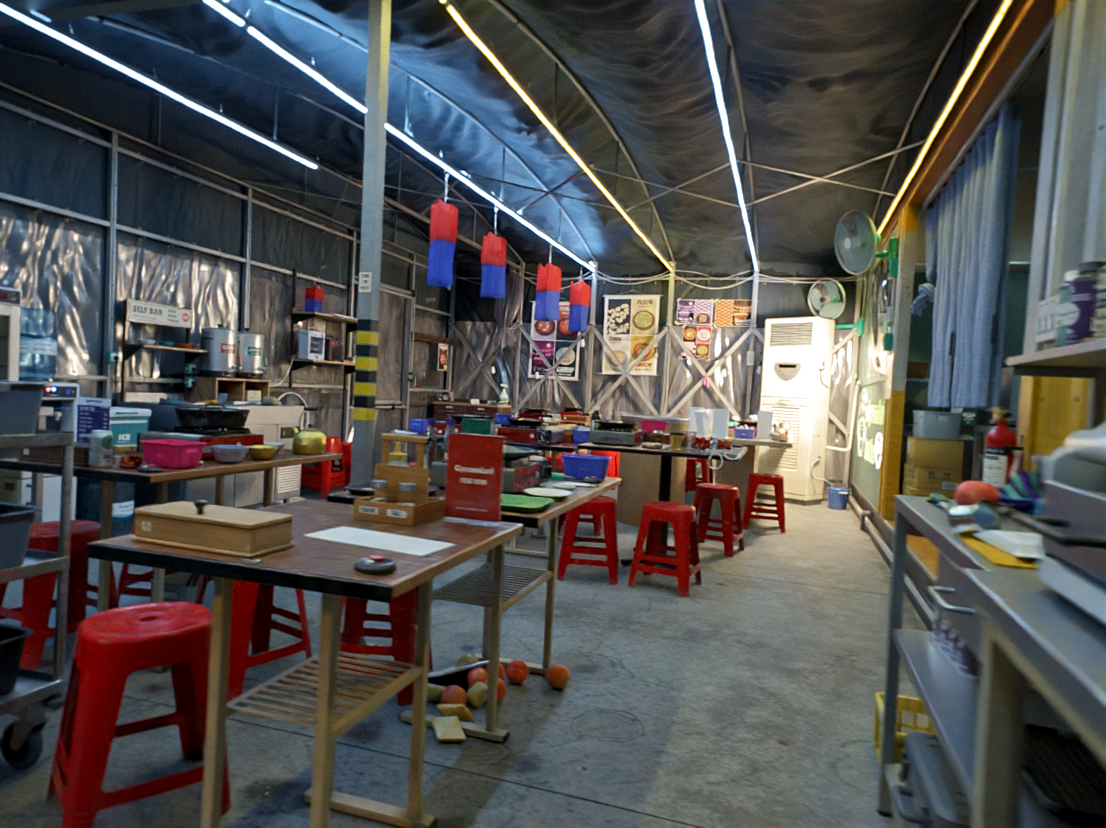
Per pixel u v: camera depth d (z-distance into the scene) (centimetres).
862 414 746.0
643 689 267.2
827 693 273.8
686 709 252.4
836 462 954.3
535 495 220.7
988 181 360.8
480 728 224.6
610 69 417.3
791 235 749.0
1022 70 311.0
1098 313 149.3
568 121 516.3
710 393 1002.6
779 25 350.2
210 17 338.4
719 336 997.6
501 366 977.5
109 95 479.2
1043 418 226.8
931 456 492.4
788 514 705.3
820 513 723.6
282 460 291.9
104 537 268.6
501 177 661.4
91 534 275.7
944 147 411.6
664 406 874.5
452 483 179.3
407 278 857.6
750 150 581.6
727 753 223.1
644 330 886.3
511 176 668.1
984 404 338.8
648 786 201.9
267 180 622.6
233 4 329.4
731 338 992.7
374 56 279.7
